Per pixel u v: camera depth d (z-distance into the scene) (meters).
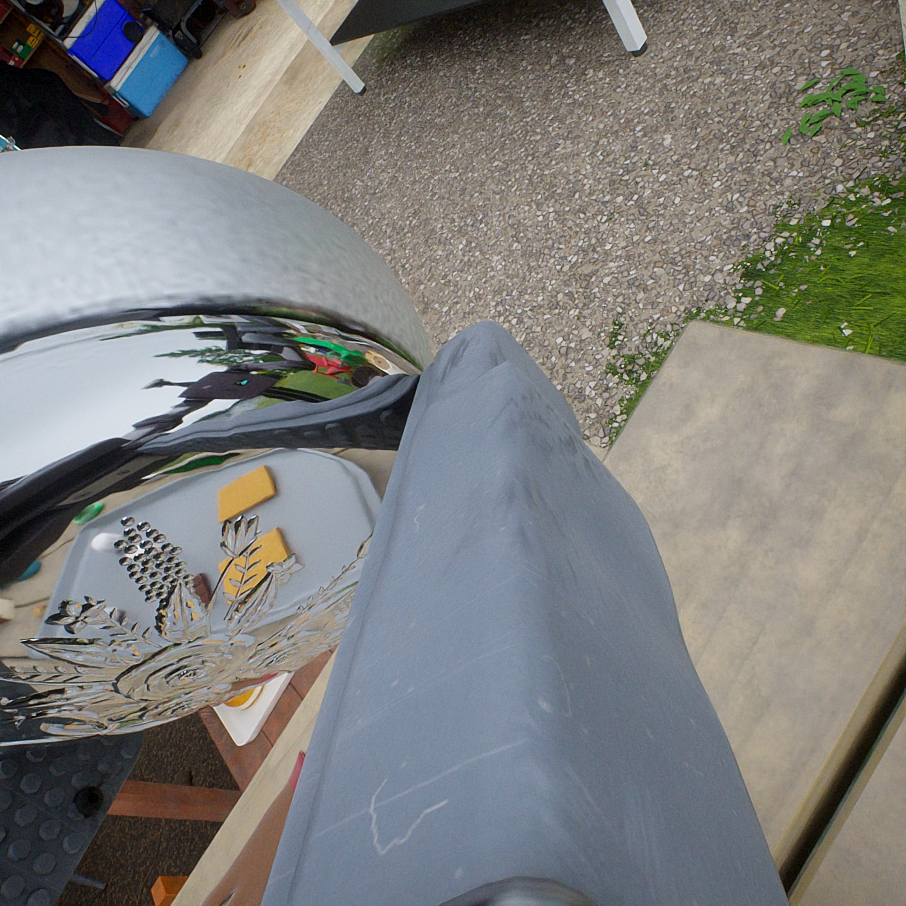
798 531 0.236
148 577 0.063
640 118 1.622
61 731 0.080
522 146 1.899
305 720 0.779
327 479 0.068
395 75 2.774
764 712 0.216
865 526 0.223
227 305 0.064
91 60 5.848
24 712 0.072
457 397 0.055
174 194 0.066
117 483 0.055
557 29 2.089
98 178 0.063
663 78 1.638
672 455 0.281
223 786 1.460
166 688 0.079
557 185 1.708
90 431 0.053
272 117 3.631
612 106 1.717
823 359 0.259
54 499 0.053
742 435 0.266
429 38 2.729
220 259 0.065
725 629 0.236
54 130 6.032
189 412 0.057
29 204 0.059
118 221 0.061
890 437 0.231
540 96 1.965
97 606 0.062
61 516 0.054
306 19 2.660
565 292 1.503
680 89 1.578
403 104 2.578
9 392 0.052
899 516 0.218
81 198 0.061
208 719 1.219
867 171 1.157
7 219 0.058
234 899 0.710
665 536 0.267
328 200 2.601
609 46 1.857
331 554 0.076
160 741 1.678
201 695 0.087
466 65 2.385
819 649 0.215
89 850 1.654
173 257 0.062
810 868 0.192
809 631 0.219
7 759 0.098
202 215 0.066
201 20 6.508
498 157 1.954
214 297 0.063
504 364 0.055
